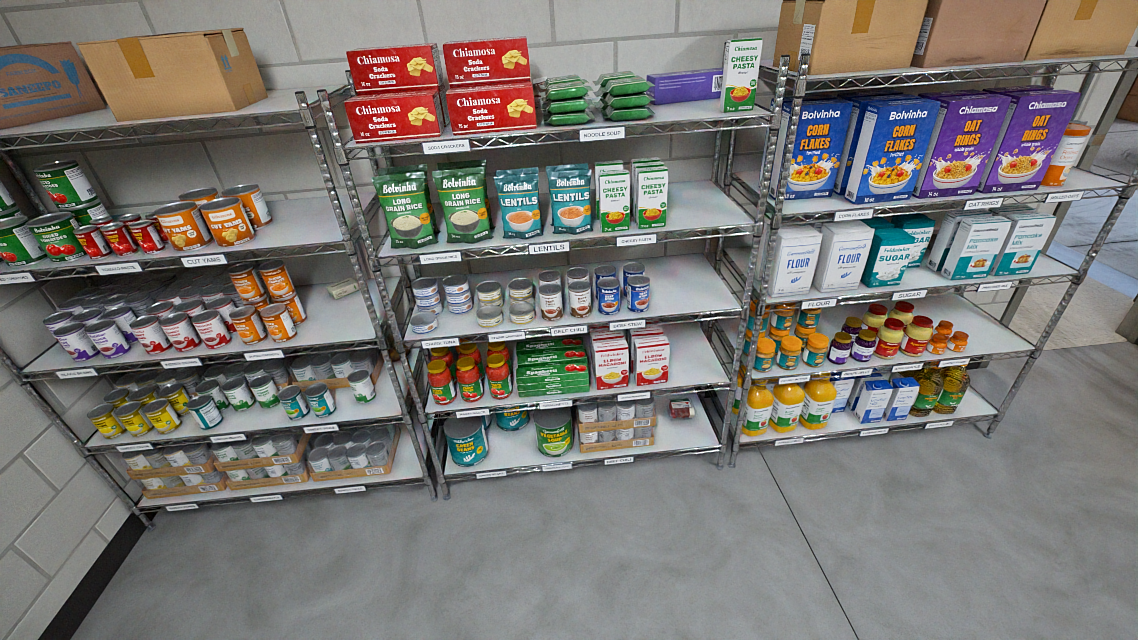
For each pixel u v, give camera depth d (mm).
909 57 1363
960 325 2091
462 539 1944
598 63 1655
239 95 1303
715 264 2091
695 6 1587
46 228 1372
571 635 1630
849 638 1573
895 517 1915
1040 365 2587
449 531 1977
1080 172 1685
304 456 2070
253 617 1733
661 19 1600
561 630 1645
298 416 1826
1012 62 1367
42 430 1692
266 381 1864
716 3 1588
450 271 2027
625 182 1448
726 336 2341
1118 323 2846
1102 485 1973
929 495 1986
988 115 1431
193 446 1920
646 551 1860
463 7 1534
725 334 2334
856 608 1647
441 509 2065
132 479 2034
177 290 1760
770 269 1620
